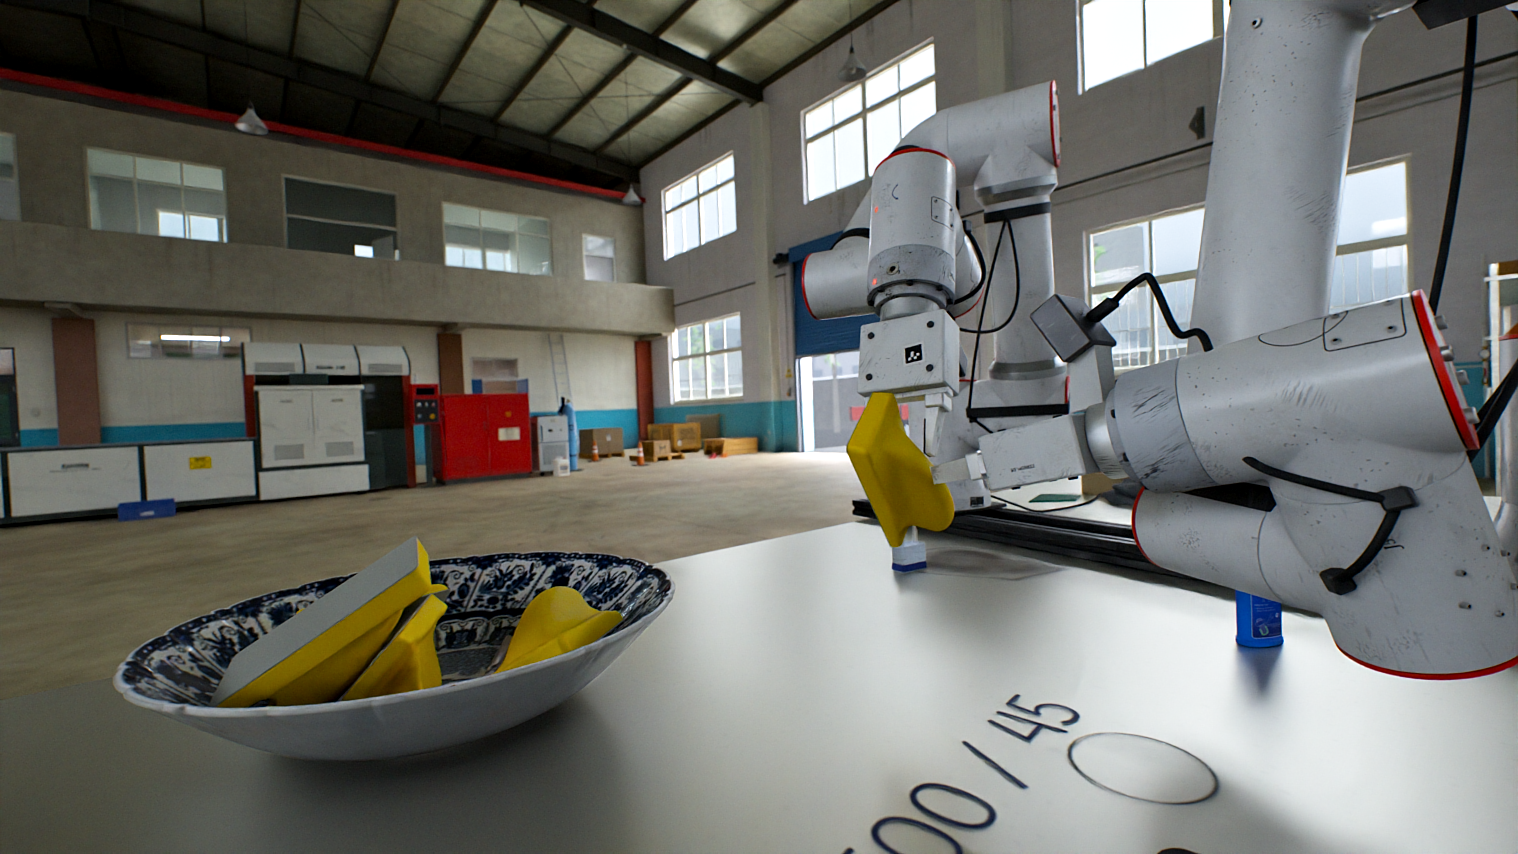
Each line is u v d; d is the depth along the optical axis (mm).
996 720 425
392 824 340
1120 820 320
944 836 312
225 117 13349
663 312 18370
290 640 385
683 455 14054
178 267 11842
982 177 938
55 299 10858
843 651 555
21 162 11656
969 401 1016
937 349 534
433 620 469
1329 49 412
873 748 396
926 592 718
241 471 8642
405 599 391
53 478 7551
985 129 906
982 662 520
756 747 403
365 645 400
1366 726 398
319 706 315
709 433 17365
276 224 13999
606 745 413
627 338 19343
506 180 17123
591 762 393
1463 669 316
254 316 13519
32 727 473
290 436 8951
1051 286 962
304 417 9054
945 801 341
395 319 14160
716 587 774
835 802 344
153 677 391
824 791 354
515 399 10964
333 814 351
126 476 7940
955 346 556
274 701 376
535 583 631
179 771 403
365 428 9539
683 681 507
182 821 351
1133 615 616
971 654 537
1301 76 416
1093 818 322
